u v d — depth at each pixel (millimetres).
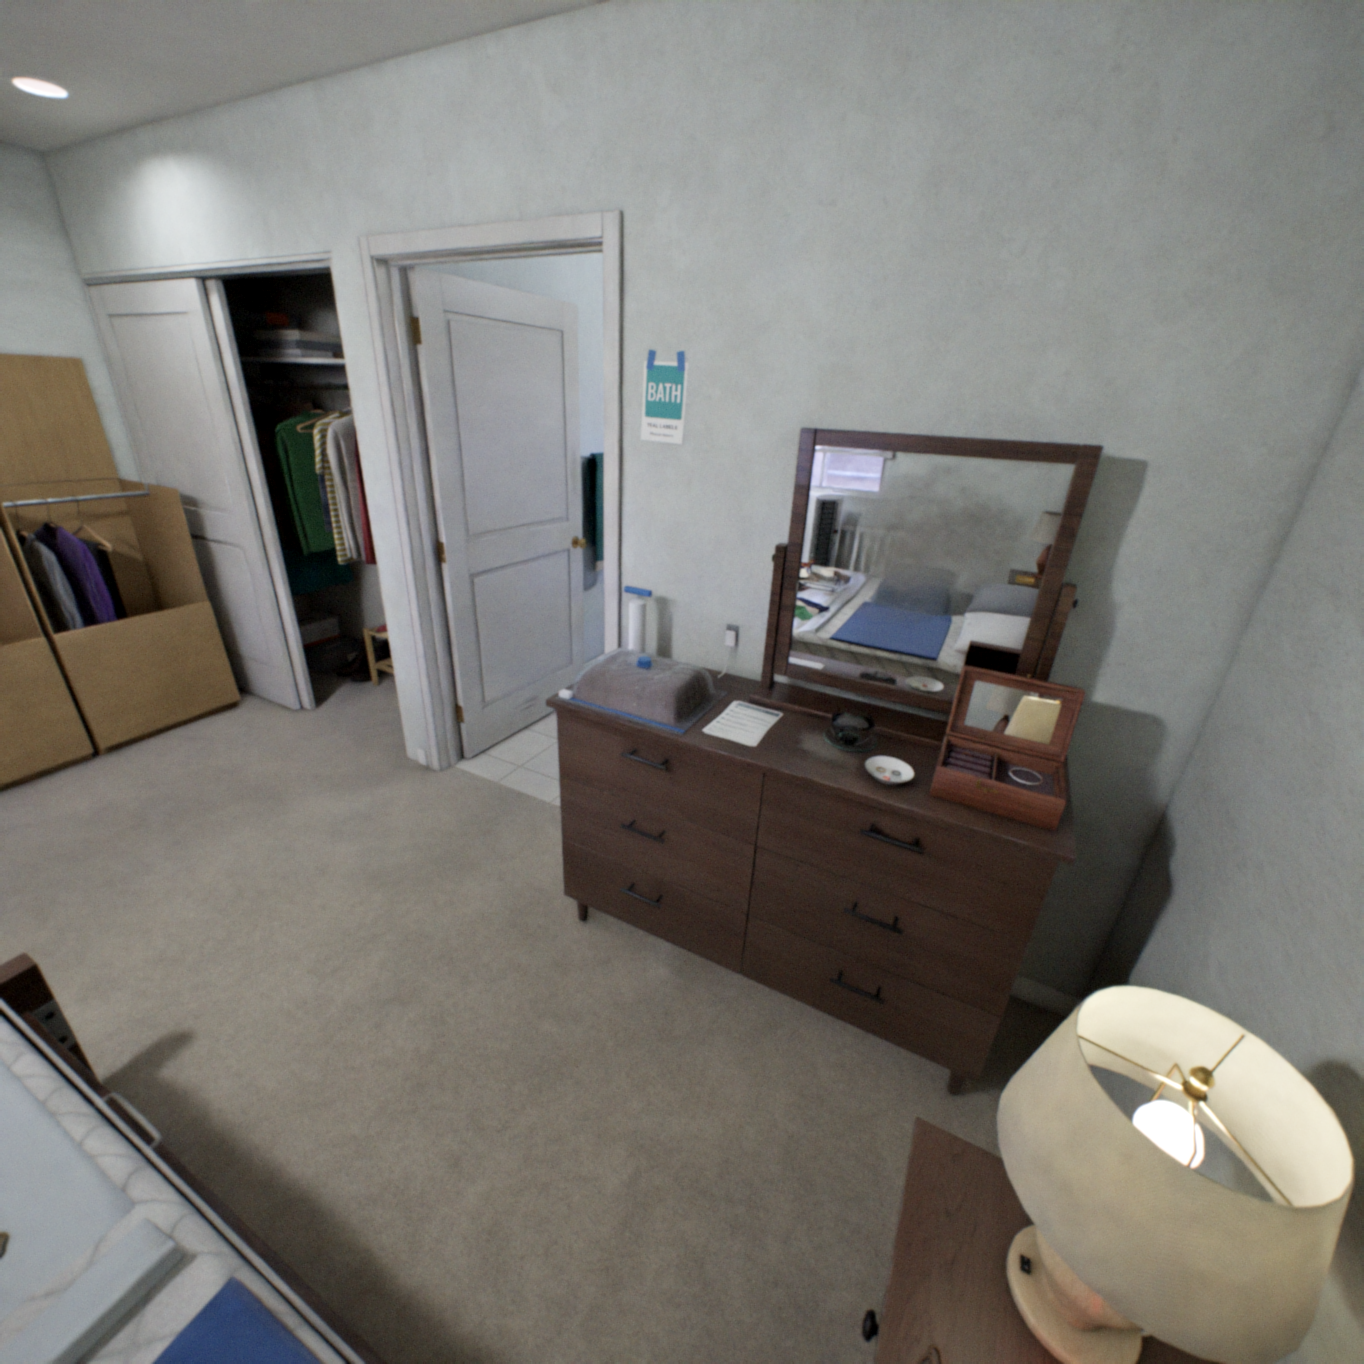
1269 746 1125
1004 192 1294
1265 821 1073
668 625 2056
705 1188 1420
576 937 2063
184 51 1833
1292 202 1118
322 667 3855
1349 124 1058
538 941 2042
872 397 1541
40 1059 1115
